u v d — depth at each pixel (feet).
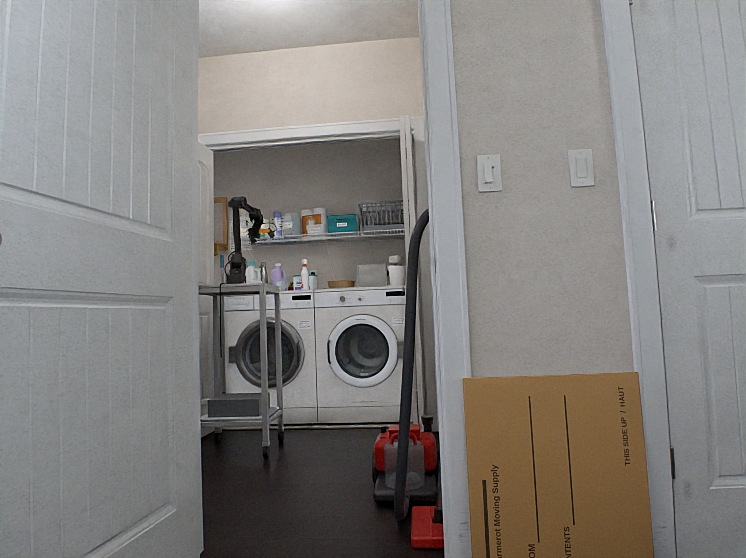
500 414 4.556
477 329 4.767
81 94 3.628
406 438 5.315
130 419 4.008
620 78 4.783
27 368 3.051
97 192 3.761
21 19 3.105
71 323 3.436
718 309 4.587
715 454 4.497
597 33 4.886
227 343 11.657
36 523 3.028
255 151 14.674
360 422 11.219
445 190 4.862
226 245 14.407
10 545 2.832
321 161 14.452
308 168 14.473
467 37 5.012
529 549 4.356
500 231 4.821
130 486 3.938
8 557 2.811
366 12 10.115
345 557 4.995
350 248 14.159
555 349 4.681
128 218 4.119
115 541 3.728
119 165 4.030
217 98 11.450
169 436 4.528
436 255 4.859
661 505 4.432
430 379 10.420
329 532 5.608
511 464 4.480
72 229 3.468
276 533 5.623
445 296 4.779
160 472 4.345
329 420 11.288
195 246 5.452
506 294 4.767
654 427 4.494
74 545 3.317
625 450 4.400
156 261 4.448
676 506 4.465
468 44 5.005
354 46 11.229
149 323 4.327
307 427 11.181
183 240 4.912
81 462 3.442
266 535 5.577
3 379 2.877
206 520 6.048
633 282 4.604
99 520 3.570
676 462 4.497
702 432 4.496
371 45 11.192
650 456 4.476
